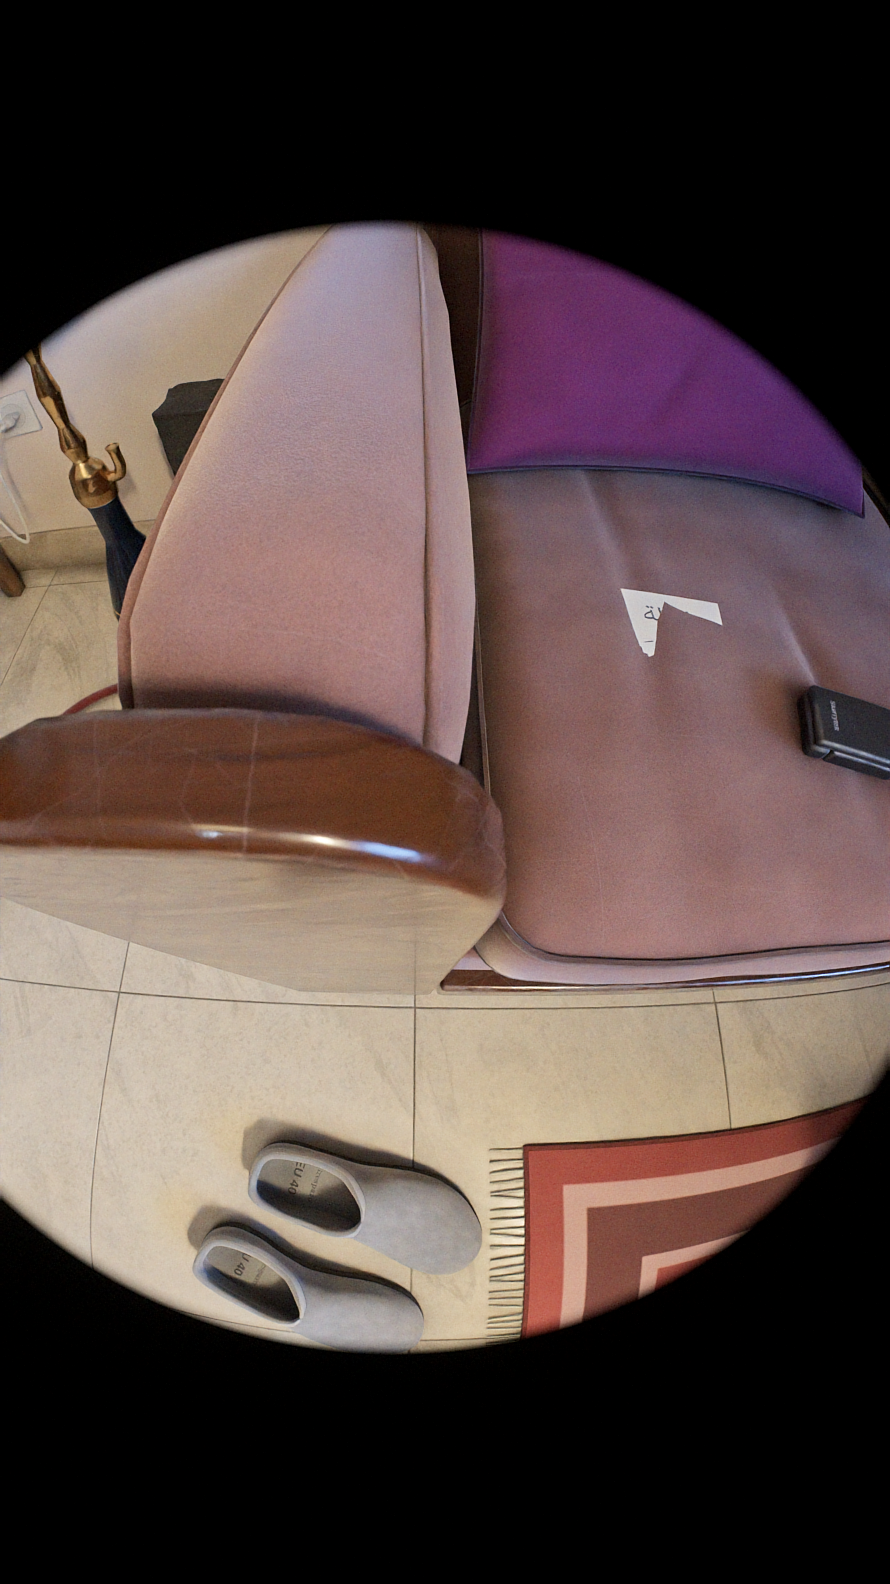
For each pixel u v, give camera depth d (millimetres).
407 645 130
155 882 100
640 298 301
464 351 510
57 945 662
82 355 638
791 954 245
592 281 303
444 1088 579
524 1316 453
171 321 612
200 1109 572
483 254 331
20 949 660
